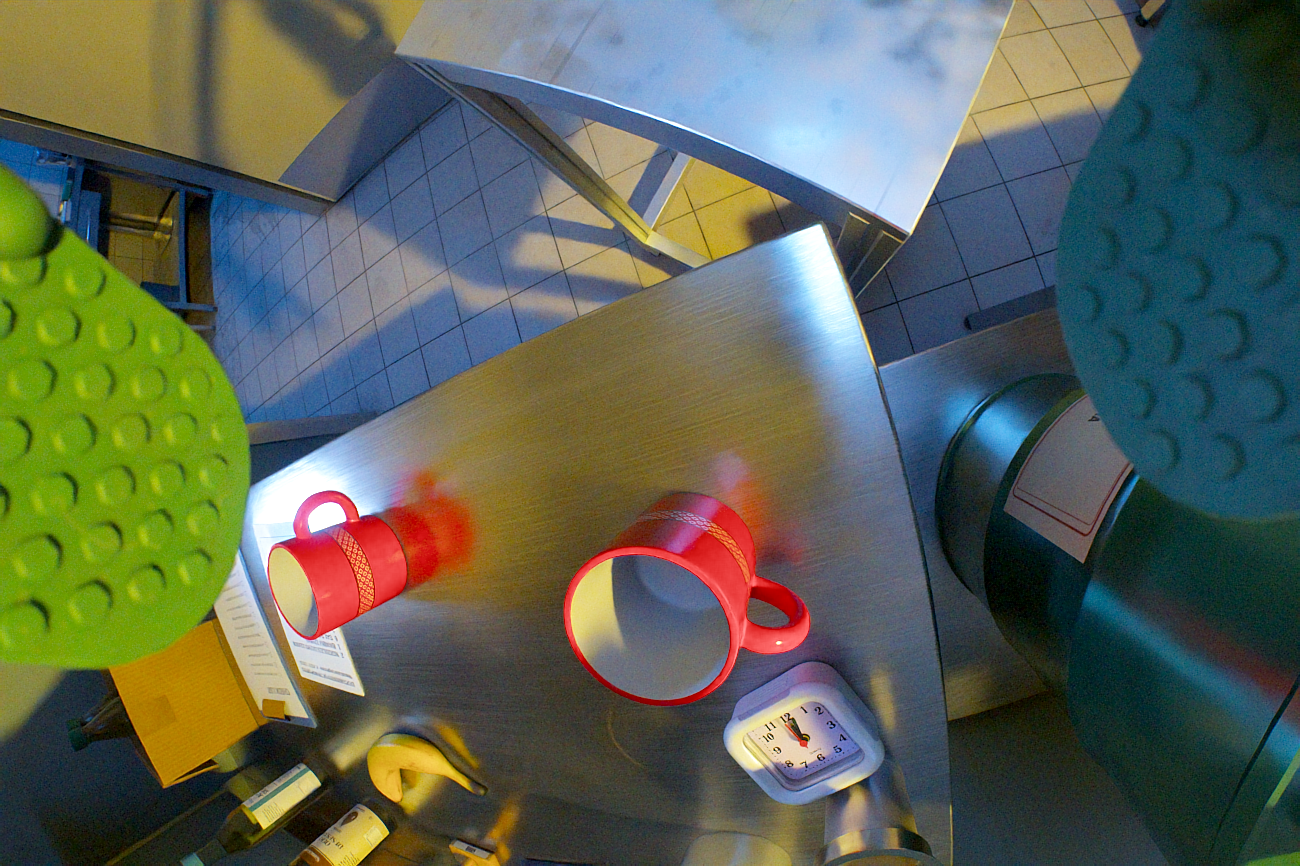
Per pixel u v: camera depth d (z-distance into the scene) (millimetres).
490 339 1340
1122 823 209
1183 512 126
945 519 430
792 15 227
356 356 1558
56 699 411
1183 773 80
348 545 309
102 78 549
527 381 298
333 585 280
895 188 223
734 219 1077
